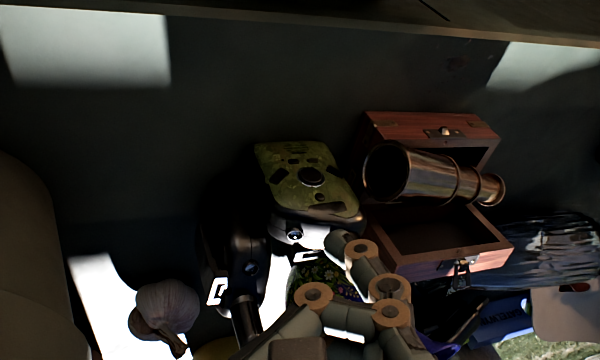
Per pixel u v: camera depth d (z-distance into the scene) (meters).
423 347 0.131
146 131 0.242
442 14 0.322
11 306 0.147
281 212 0.229
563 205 0.482
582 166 0.434
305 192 0.235
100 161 0.246
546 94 0.335
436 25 0.263
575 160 0.421
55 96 0.212
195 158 0.267
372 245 0.192
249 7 0.221
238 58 0.230
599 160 0.427
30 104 0.210
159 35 0.208
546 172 0.418
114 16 0.195
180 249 0.322
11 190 0.202
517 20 0.357
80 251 0.290
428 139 0.274
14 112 0.210
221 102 0.245
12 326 0.143
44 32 0.190
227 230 0.245
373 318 0.142
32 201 0.212
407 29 0.253
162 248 0.314
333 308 0.149
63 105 0.216
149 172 0.263
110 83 0.216
